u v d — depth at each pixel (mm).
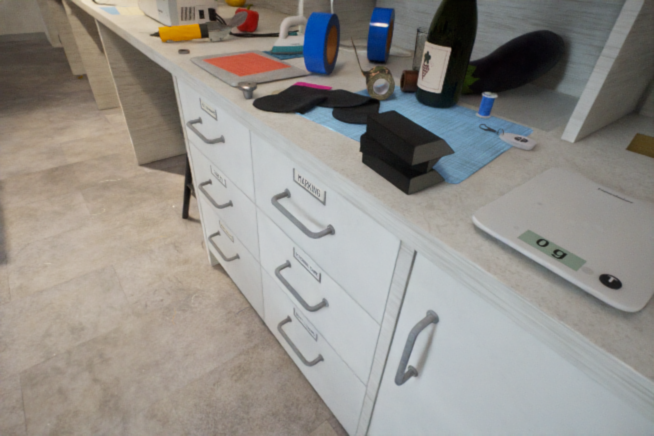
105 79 2428
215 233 1114
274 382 1017
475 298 392
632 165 571
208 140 807
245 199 844
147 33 1152
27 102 2547
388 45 1013
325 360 790
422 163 456
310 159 550
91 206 1624
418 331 438
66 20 2857
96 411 932
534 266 371
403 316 508
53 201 1639
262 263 902
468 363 435
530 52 767
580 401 334
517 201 436
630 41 545
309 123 639
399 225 441
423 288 454
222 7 1673
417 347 506
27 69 3136
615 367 292
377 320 565
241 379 1020
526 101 797
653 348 299
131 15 1391
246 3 1821
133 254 1395
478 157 560
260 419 937
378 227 484
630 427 305
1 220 1515
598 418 326
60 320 1143
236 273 1126
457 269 391
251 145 716
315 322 763
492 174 524
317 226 616
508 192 452
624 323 318
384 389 623
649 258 363
